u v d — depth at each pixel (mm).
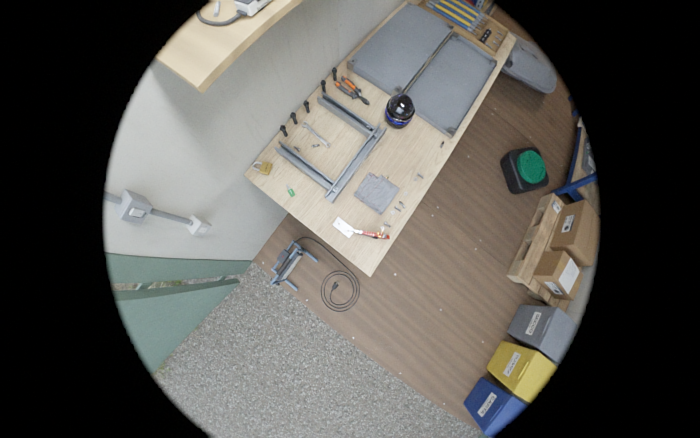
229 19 314
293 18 654
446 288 1651
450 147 984
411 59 1009
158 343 1160
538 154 1712
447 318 1612
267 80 744
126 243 585
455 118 1010
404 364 1549
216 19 327
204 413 1433
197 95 550
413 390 1517
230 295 1610
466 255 1698
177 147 590
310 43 803
